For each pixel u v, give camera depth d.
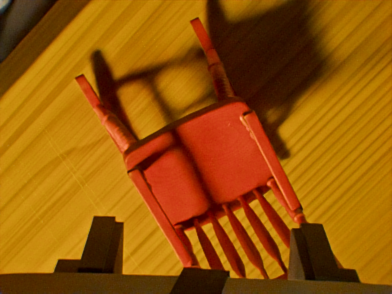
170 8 0.380
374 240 0.451
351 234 0.446
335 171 0.429
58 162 0.398
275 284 0.193
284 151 0.419
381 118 0.423
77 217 0.411
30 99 0.383
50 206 0.406
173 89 0.395
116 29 0.379
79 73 0.383
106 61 0.383
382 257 0.456
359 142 0.426
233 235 0.432
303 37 0.398
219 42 0.391
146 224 0.420
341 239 0.446
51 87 0.383
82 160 0.400
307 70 0.405
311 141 0.420
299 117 0.414
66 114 0.389
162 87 0.394
